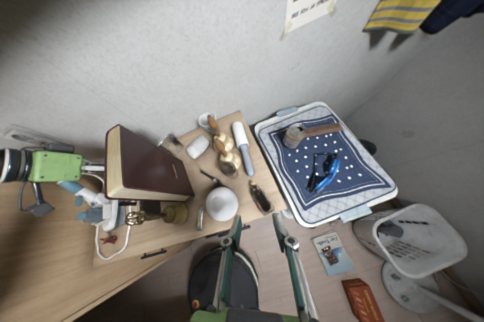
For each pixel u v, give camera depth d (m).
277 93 0.488
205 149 0.434
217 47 0.285
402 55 0.485
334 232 0.877
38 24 0.169
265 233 0.999
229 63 0.329
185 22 0.228
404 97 0.606
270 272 0.890
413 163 0.665
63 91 0.256
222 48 0.290
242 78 0.383
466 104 0.433
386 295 0.693
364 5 0.282
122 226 0.427
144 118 0.399
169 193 0.280
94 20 0.187
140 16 0.202
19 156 0.170
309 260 0.861
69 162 0.213
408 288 0.652
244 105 0.496
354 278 0.762
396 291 0.668
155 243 0.376
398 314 0.650
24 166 0.172
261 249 0.962
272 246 0.952
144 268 0.582
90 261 0.408
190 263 1.040
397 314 0.651
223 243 0.148
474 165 0.461
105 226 0.401
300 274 0.101
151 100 0.352
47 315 0.284
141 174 0.226
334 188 0.368
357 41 0.370
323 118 0.461
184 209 0.377
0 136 0.285
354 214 0.332
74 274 0.360
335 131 0.428
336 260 0.803
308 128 0.455
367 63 0.472
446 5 0.265
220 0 0.215
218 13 0.231
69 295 0.333
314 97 0.582
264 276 0.889
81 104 0.293
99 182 0.537
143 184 0.218
